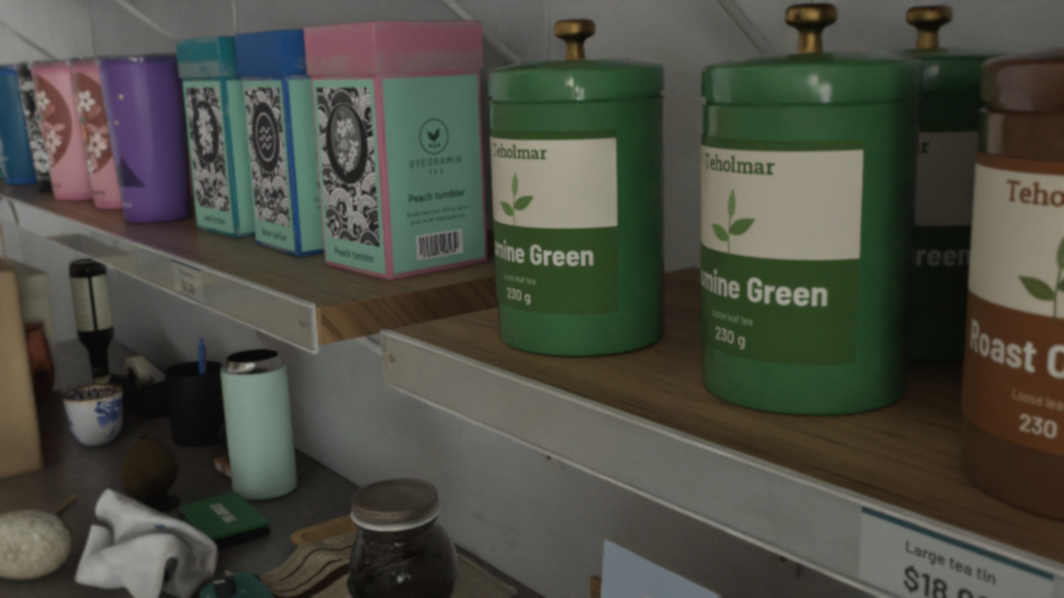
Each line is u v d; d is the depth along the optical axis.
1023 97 0.329
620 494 0.880
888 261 0.439
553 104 0.520
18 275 1.641
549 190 0.531
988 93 0.347
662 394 0.485
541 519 0.977
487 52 0.927
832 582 0.716
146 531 1.038
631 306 0.548
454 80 0.769
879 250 0.435
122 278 1.899
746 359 0.455
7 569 1.035
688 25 0.738
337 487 1.264
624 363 0.535
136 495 1.205
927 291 0.510
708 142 0.458
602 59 0.534
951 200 0.499
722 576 0.799
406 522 0.845
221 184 0.974
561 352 0.549
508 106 0.536
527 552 1.004
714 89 0.447
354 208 0.777
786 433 0.430
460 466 1.076
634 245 0.543
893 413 0.449
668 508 0.835
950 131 0.492
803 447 0.414
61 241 1.166
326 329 0.686
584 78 0.516
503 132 0.542
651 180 0.545
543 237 0.538
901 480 0.380
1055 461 0.338
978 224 0.359
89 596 1.021
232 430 1.221
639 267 0.547
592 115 0.521
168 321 1.734
